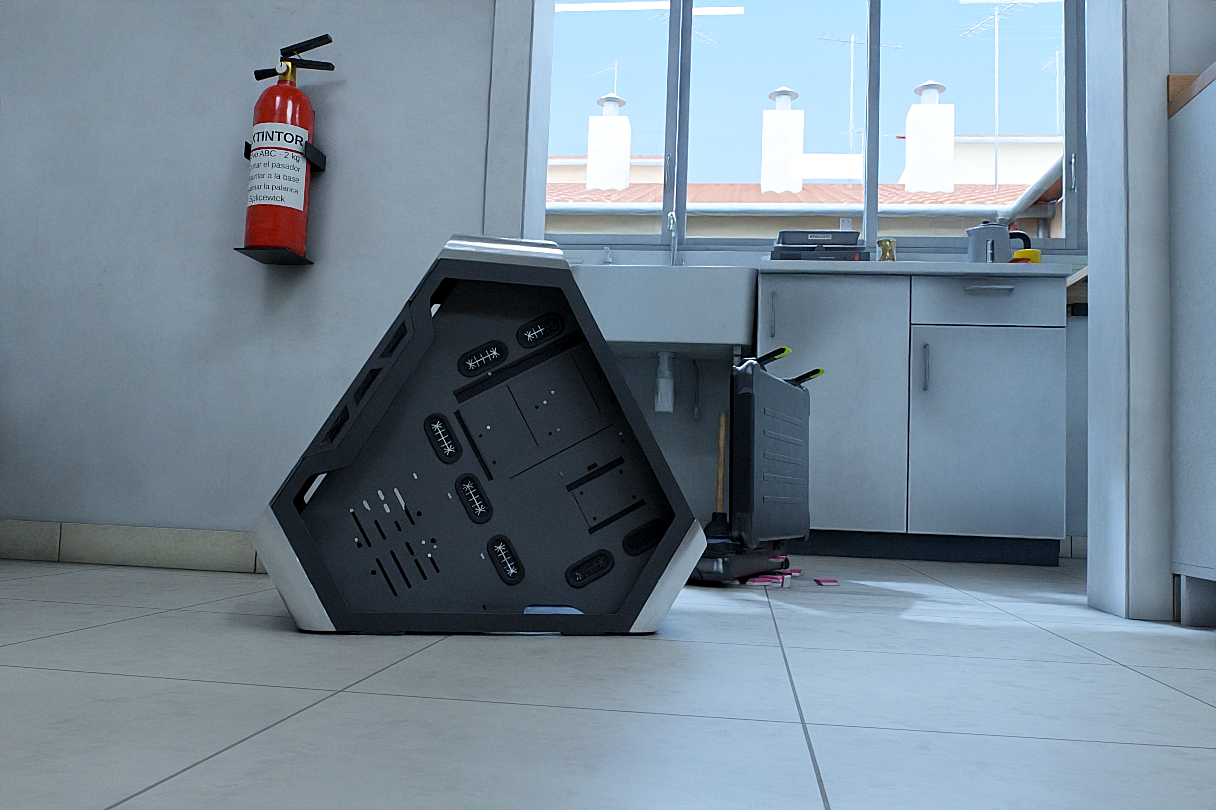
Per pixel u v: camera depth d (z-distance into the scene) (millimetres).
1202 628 1531
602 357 1258
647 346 3196
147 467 1863
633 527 1311
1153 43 1690
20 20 1979
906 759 710
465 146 1838
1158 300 1654
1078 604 1829
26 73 1967
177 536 1835
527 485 1281
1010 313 2895
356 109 1871
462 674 958
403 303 1827
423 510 1247
